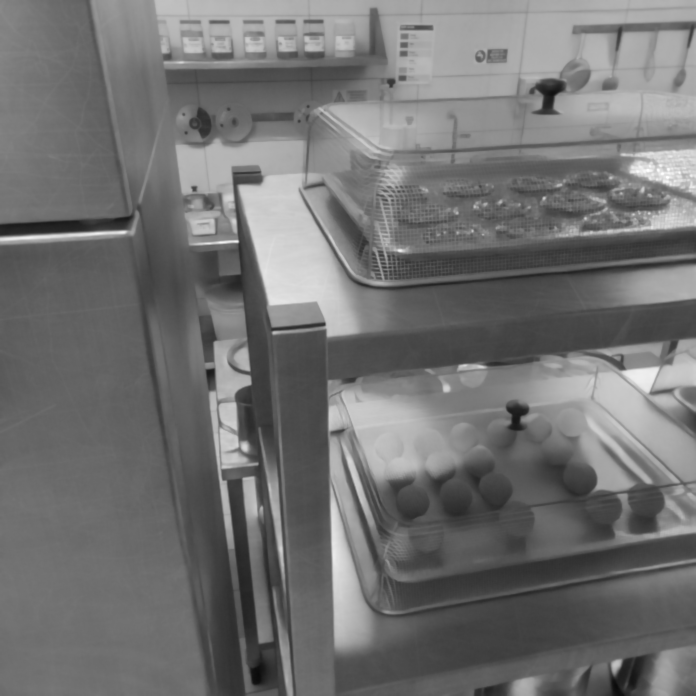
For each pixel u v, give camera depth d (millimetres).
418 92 3583
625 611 692
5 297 422
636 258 541
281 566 747
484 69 3603
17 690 585
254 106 3435
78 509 510
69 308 434
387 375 1783
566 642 658
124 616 572
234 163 3548
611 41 3685
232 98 3394
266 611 1982
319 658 573
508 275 519
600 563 750
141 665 605
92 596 554
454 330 447
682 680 888
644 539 720
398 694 626
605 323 472
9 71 368
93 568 540
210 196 3579
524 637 663
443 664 636
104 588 553
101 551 534
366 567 701
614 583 725
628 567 733
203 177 3547
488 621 680
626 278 519
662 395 1072
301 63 3146
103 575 546
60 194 403
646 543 723
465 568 714
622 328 477
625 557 725
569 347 475
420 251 521
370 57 3295
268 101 3438
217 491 1267
